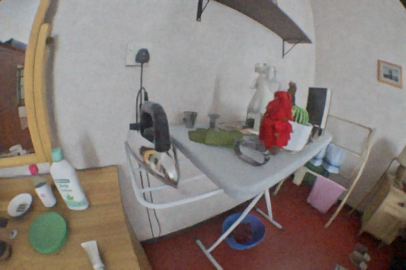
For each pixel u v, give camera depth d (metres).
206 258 0.717
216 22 0.509
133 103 0.485
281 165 0.268
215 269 0.634
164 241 0.825
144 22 0.379
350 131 0.963
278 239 0.826
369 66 0.605
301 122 0.313
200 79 0.586
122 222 0.266
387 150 0.575
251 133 0.451
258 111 0.423
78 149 0.421
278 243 0.789
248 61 0.678
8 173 0.226
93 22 0.286
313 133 0.470
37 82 0.209
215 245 0.742
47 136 0.276
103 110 0.434
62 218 0.203
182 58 0.512
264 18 0.542
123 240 0.221
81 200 0.259
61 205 0.249
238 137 0.388
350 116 0.943
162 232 0.810
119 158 0.524
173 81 0.532
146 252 0.710
